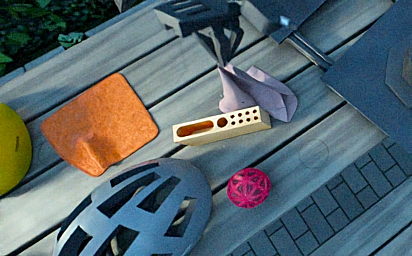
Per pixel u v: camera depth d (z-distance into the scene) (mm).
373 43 571
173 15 281
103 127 555
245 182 453
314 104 574
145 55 611
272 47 608
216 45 349
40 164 538
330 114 599
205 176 501
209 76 589
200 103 573
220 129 497
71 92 578
